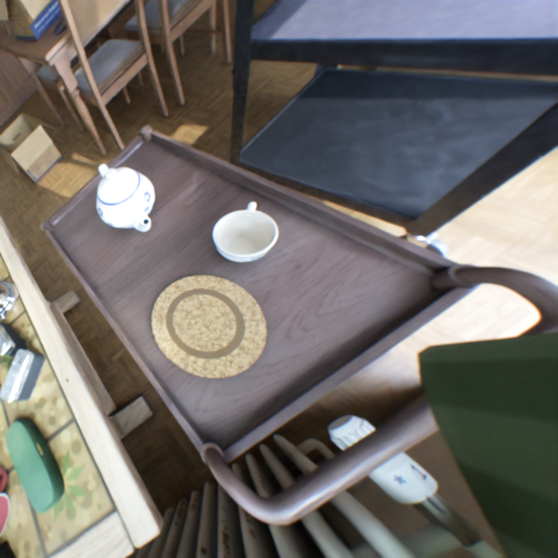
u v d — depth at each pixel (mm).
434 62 475
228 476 288
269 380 352
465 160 720
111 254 575
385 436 245
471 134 737
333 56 577
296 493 257
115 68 1386
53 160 2048
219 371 375
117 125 1888
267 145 1035
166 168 600
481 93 765
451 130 763
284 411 317
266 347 369
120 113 1932
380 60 526
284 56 649
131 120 1832
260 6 1666
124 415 992
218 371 376
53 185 1970
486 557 244
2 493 489
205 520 515
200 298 431
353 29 556
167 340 429
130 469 438
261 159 1023
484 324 701
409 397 712
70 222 686
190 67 1756
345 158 874
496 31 425
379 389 745
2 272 819
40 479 453
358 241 368
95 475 452
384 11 537
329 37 577
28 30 1333
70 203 696
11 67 2602
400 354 753
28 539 462
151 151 648
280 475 465
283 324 371
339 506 313
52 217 699
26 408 574
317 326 351
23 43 1447
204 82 1628
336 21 585
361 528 273
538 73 405
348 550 277
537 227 726
